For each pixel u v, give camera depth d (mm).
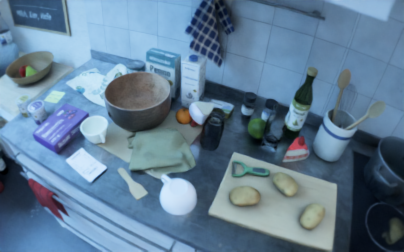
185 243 668
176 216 704
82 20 1186
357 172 847
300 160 884
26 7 1270
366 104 875
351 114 927
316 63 873
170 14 984
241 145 919
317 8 757
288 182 734
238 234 675
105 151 853
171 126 959
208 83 1110
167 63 968
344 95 896
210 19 867
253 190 706
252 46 937
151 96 1045
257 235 675
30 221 1485
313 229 669
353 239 657
